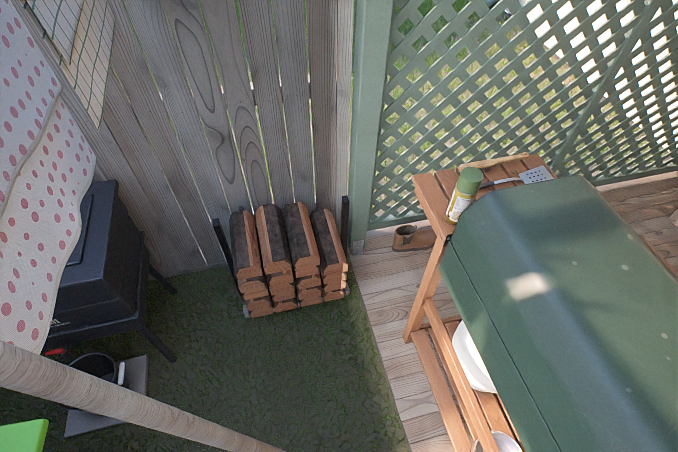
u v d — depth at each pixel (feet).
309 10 3.980
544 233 3.146
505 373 3.338
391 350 6.107
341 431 5.406
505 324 3.199
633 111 9.642
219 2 3.727
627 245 3.086
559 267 2.949
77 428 5.281
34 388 1.176
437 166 6.467
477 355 4.663
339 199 6.375
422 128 5.726
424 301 5.045
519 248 3.101
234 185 5.560
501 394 3.477
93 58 2.729
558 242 3.093
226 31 3.941
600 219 3.246
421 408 5.597
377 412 5.562
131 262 4.857
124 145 4.646
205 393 5.684
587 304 2.763
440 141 5.987
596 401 2.492
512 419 3.372
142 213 5.544
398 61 11.124
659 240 7.521
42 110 1.868
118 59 3.897
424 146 9.129
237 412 5.515
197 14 3.756
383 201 6.784
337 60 4.479
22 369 1.124
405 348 6.131
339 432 5.398
